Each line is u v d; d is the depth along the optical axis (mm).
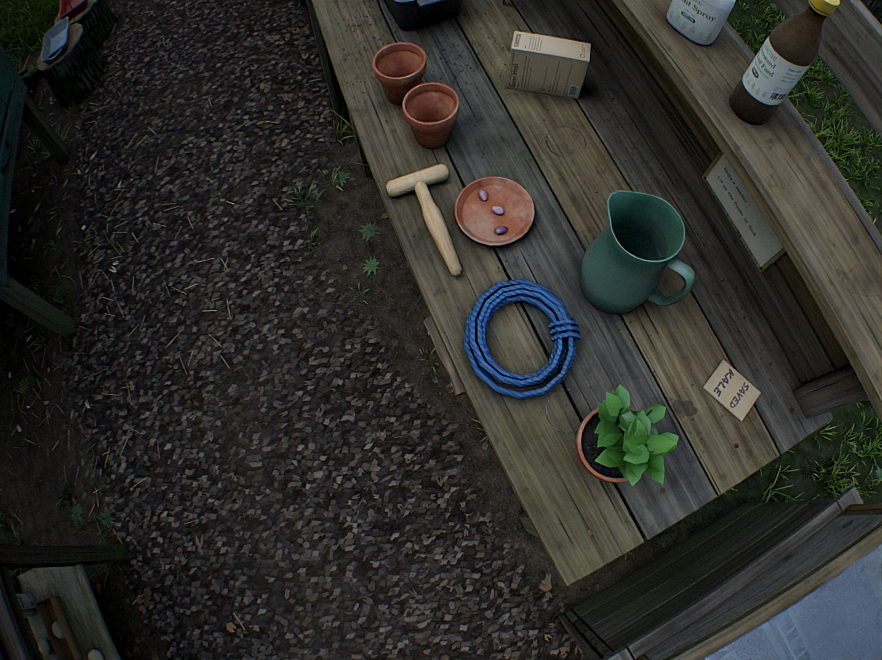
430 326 927
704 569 1309
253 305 1581
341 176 1790
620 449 707
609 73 1117
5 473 1111
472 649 1443
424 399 1641
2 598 537
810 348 923
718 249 1037
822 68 2645
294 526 1422
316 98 1864
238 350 1528
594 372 901
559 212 977
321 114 1848
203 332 1510
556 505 820
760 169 654
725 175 929
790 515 1364
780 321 970
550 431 853
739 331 993
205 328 1515
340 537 1450
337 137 1799
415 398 1634
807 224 645
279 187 1721
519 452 831
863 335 615
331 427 1541
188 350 1479
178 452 1379
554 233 962
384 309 1693
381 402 1604
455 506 1566
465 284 893
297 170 1755
